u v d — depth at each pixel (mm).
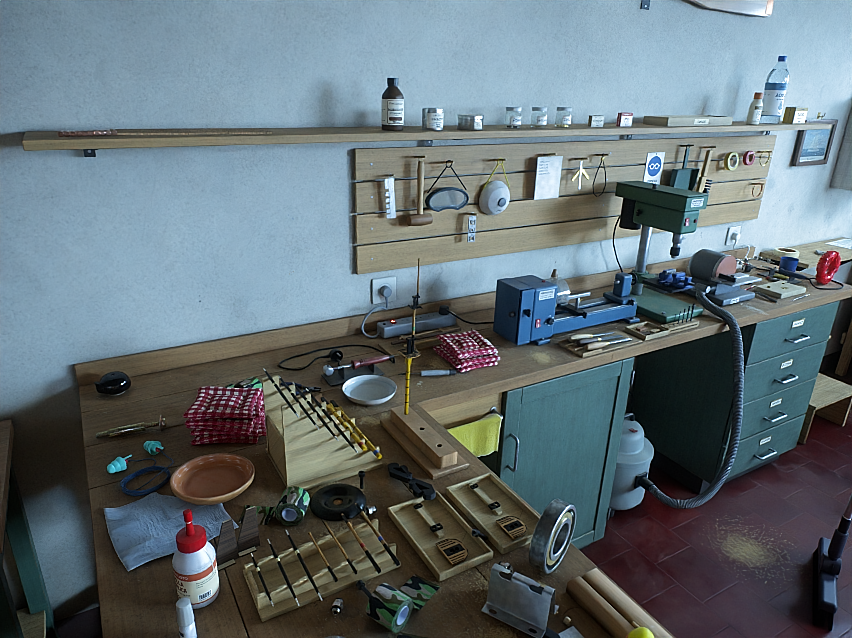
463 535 1095
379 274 1944
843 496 2613
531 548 979
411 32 1727
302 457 1198
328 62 1640
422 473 1271
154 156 1505
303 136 1454
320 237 1799
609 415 1991
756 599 2074
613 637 903
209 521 1118
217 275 1684
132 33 1397
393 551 1029
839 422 3167
